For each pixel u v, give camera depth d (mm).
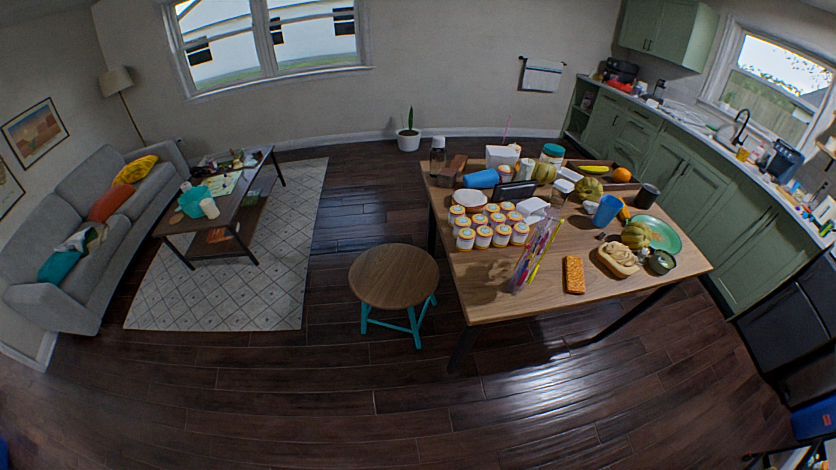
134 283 1406
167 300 1333
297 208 1950
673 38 1273
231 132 2383
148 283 1411
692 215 1484
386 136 2763
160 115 1976
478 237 655
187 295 1373
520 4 1716
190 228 1198
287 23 1700
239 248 1464
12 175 627
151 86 1697
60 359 862
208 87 1981
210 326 1244
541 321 1323
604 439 859
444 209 795
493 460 851
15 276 610
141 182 1597
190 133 2253
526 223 734
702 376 983
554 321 1320
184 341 1165
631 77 1997
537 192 869
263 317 1311
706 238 1382
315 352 1199
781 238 809
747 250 1054
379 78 2247
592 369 1116
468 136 2868
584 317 1328
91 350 989
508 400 1043
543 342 1239
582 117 2755
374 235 1758
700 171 1341
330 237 1743
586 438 877
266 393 1031
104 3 755
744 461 524
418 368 1161
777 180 876
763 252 940
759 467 394
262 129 2446
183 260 1406
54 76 743
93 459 510
